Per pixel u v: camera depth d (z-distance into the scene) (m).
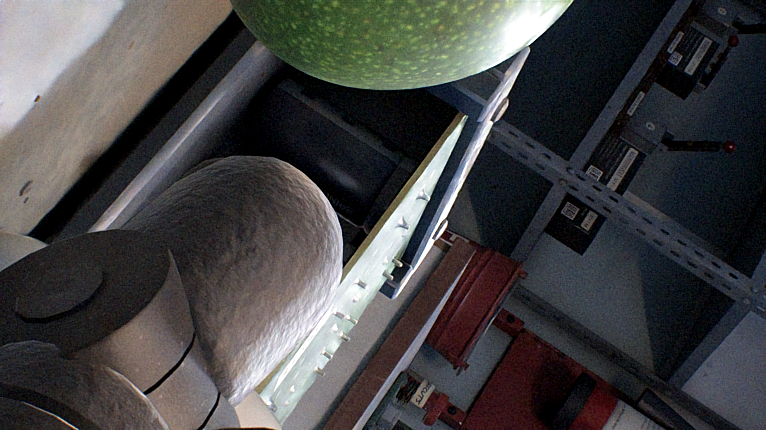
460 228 3.225
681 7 3.242
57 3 0.246
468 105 0.348
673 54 3.272
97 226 0.305
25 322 0.153
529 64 3.582
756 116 3.702
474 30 0.246
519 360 3.049
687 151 3.561
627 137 3.256
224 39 0.348
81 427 0.141
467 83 0.347
